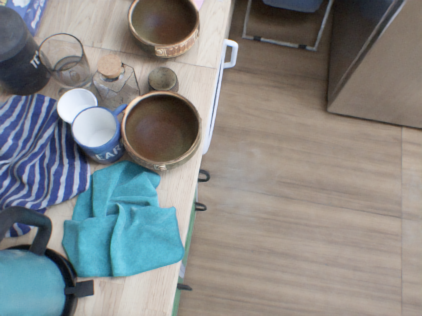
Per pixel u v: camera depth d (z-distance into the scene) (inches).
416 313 60.27
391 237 64.09
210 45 32.45
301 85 72.85
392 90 59.68
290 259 61.83
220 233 62.51
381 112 66.41
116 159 28.02
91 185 27.66
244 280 60.29
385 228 64.54
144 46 29.15
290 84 72.77
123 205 27.29
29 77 28.10
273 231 63.17
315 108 71.38
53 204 26.22
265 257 61.68
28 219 20.62
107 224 26.09
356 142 69.57
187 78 31.24
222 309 58.66
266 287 60.14
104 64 25.73
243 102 70.85
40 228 23.30
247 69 73.28
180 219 27.36
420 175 68.19
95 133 28.88
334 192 66.11
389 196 66.50
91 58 31.30
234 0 74.09
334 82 67.30
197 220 62.99
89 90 30.32
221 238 62.25
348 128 70.42
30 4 30.35
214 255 61.28
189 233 52.05
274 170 66.76
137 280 25.80
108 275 25.70
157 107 28.79
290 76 73.37
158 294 25.59
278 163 67.24
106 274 25.71
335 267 61.85
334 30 73.97
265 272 60.90
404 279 61.91
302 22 77.83
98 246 26.06
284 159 67.57
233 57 54.82
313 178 66.72
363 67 55.47
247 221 63.46
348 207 65.37
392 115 66.75
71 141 27.74
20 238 26.23
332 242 63.18
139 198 26.66
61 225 26.69
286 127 69.69
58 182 26.36
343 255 62.58
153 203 26.66
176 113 29.05
